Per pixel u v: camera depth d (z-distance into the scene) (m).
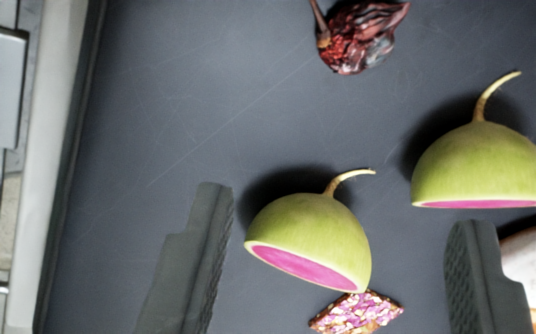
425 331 0.530
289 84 0.305
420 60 0.308
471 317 0.152
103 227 0.360
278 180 0.355
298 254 0.322
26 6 0.920
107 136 0.311
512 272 0.411
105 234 0.365
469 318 0.156
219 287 0.425
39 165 0.382
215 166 0.338
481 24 0.299
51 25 0.315
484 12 0.294
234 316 0.457
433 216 0.408
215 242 0.157
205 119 0.312
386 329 0.515
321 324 0.475
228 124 0.317
